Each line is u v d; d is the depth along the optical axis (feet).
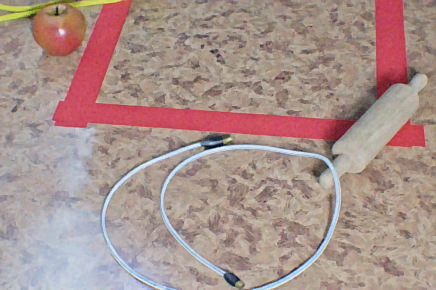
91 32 3.790
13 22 3.861
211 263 2.714
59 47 3.524
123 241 2.814
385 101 3.163
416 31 3.780
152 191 2.998
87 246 2.798
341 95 3.419
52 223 2.880
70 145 3.193
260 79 3.507
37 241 2.816
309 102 3.385
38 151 3.167
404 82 3.484
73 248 2.791
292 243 2.802
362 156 2.974
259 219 2.888
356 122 3.099
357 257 2.752
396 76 3.516
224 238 2.822
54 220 2.891
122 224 2.874
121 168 3.092
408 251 2.770
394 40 3.723
